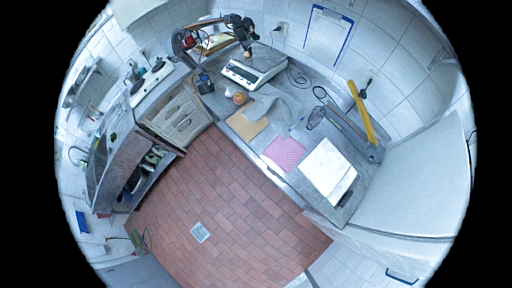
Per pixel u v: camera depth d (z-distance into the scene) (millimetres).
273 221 1269
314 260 1087
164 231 1140
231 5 639
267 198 1353
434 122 252
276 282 988
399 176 378
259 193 1369
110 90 556
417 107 326
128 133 615
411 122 403
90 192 433
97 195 421
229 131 691
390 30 212
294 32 605
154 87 744
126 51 481
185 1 542
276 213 1299
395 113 476
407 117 414
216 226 1230
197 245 1129
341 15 328
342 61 550
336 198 515
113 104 657
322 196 538
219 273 1010
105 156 726
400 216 243
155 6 292
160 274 743
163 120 928
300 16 482
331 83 698
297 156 591
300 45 662
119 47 383
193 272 973
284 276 1020
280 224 1257
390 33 224
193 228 1201
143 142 797
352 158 597
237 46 901
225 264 1066
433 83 171
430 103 238
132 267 455
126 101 731
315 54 630
